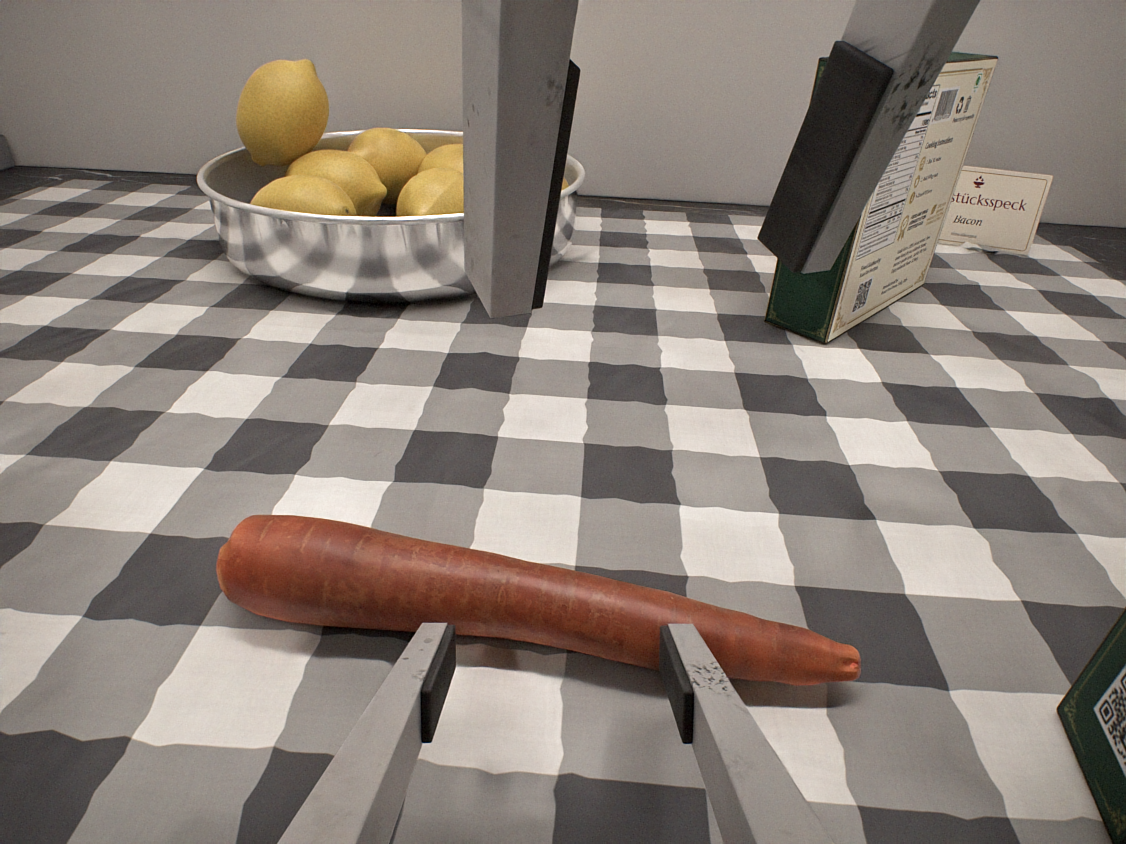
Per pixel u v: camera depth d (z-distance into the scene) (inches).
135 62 22.07
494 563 7.22
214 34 21.47
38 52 22.11
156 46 21.77
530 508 9.39
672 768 6.38
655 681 7.17
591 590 7.07
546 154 3.08
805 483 10.15
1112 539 9.29
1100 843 5.92
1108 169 21.66
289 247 14.18
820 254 4.38
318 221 13.53
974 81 13.93
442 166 18.61
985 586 8.50
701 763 4.90
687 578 8.44
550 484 9.91
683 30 20.50
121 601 7.81
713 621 6.93
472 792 6.12
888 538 9.17
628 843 5.80
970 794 6.27
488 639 7.55
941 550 9.01
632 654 6.88
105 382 11.85
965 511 9.73
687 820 5.98
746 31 20.40
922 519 9.55
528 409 11.61
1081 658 7.61
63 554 8.37
